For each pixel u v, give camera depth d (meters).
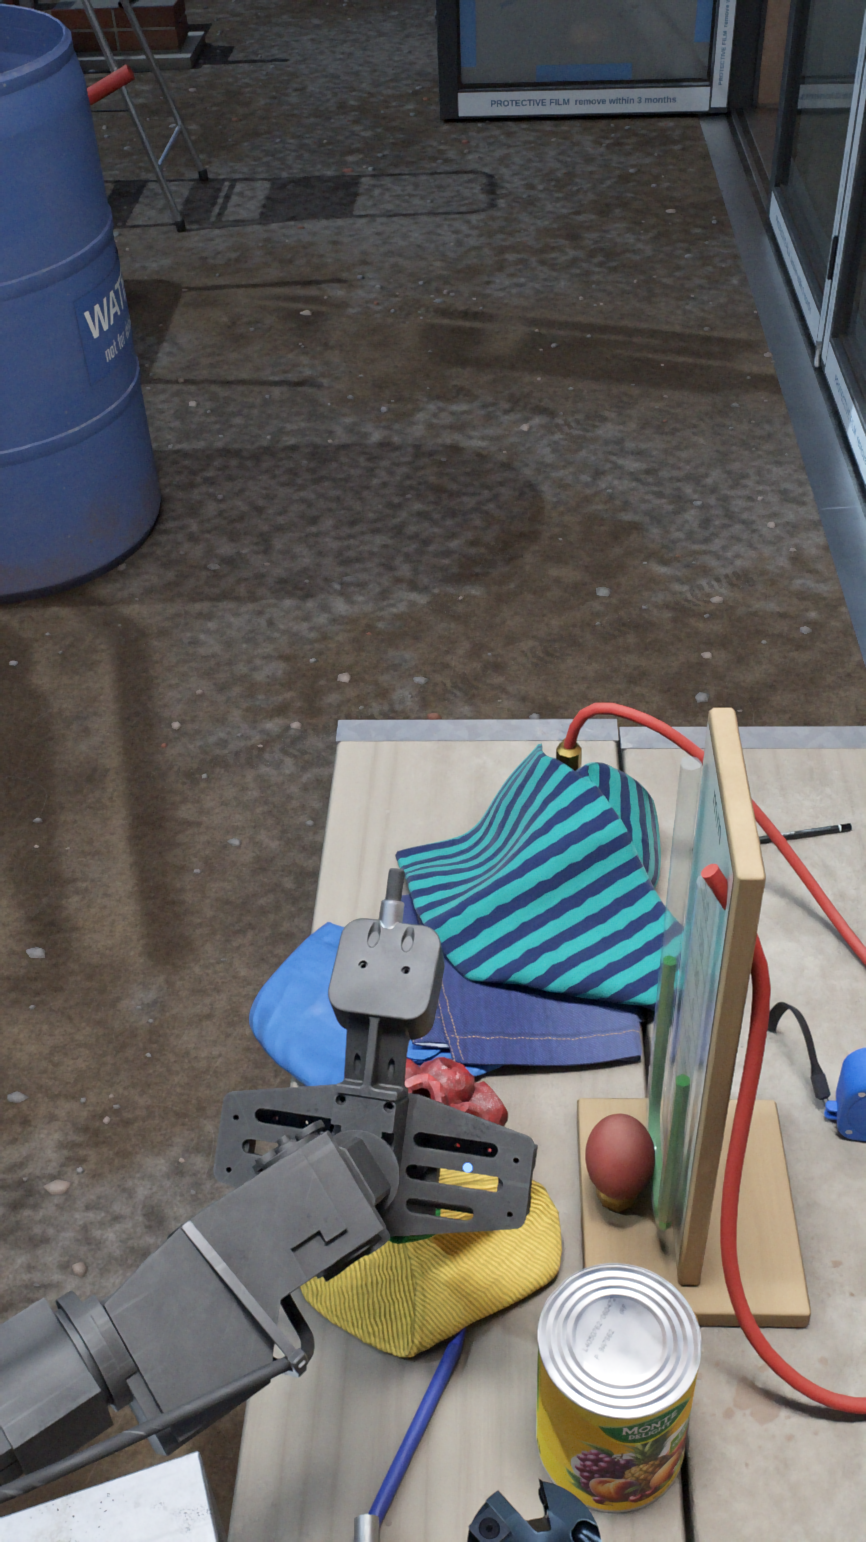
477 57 4.553
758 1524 0.709
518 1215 0.668
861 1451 0.734
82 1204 1.727
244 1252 0.546
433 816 1.098
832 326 3.167
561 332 3.478
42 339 2.411
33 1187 1.747
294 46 5.387
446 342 3.457
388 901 0.673
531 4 4.448
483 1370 0.772
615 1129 0.789
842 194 3.062
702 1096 0.686
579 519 2.842
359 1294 0.803
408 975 0.658
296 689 2.464
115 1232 1.697
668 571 2.696
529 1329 0.789
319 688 2.464
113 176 4.396
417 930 0.669
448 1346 0.776
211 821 2.223
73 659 2.549
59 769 2.327
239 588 2.700
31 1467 0.509
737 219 3.972
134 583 2.724
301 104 4.864
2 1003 1.965
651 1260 0.800
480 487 2.946
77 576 2.692
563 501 2.895
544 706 2.408
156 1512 0.906
